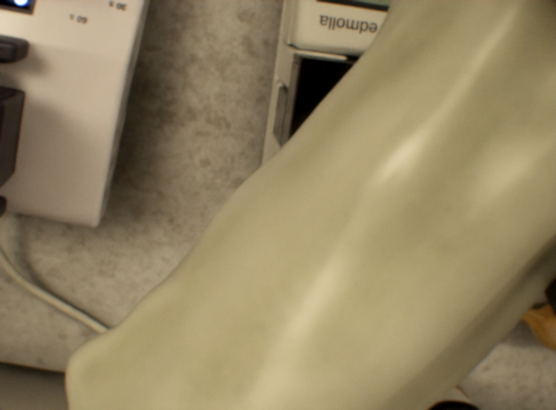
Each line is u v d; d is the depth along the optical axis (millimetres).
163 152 350
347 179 71
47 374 400
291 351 71
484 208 66
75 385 84
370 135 70
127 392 79
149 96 338
